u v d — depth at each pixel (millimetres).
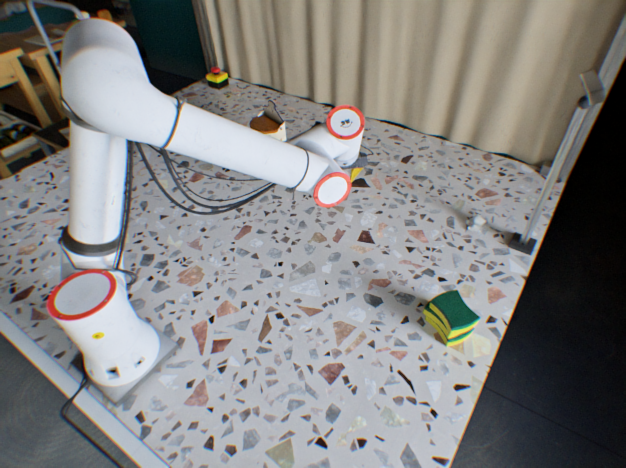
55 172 1430
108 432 788
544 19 1127
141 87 559
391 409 800
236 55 1875
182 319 968
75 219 768
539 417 1604
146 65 4338
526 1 1120
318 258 1096
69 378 872
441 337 912
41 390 1749
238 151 654
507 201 1242
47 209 1283
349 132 846
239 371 868
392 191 1294
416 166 1389
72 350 917
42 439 1603
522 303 1995
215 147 631
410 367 863
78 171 712
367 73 1529
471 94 1357
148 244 1155
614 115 3277
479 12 1205
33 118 3549
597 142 3002
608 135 3066
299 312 972
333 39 1539
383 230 1167
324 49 1586
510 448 1527
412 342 905
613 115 3277
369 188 1309
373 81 1535
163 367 880
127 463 1530
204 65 3834
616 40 1021
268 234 1170
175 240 1164
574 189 2617
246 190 1322
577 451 1512
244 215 1233
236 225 1202
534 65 1212
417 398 814
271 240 1152
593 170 2756
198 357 895
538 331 1881
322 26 1528
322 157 788
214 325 953
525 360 1779
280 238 1156
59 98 2520
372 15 1390
